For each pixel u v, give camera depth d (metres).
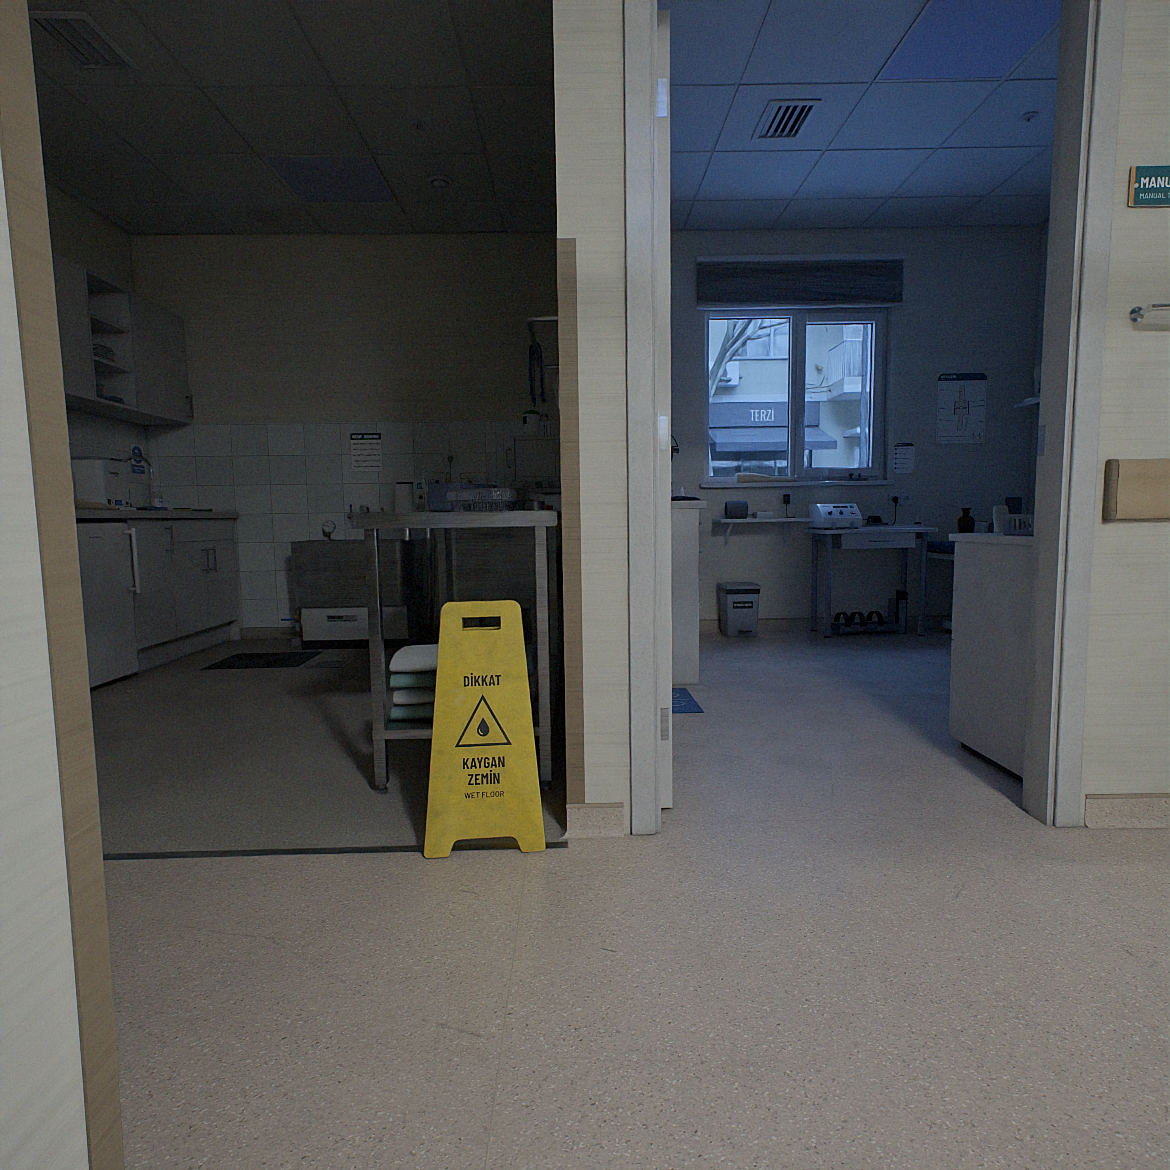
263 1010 1.248
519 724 1.859
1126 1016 1.206
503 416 5.058
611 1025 1.195
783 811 2.038
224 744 2.738
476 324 4.995
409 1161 0.952
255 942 1.449
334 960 1.384
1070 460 1.834
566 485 1.818
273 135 3.674
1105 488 1.834
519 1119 1.014
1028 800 2.016
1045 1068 1.096
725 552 5.174
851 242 4.983
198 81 3.226
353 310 4.974
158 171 4.039
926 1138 0.976
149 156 3.874
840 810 2.040
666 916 1.515
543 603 2.162
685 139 3.764
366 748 2.658
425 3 2.756
